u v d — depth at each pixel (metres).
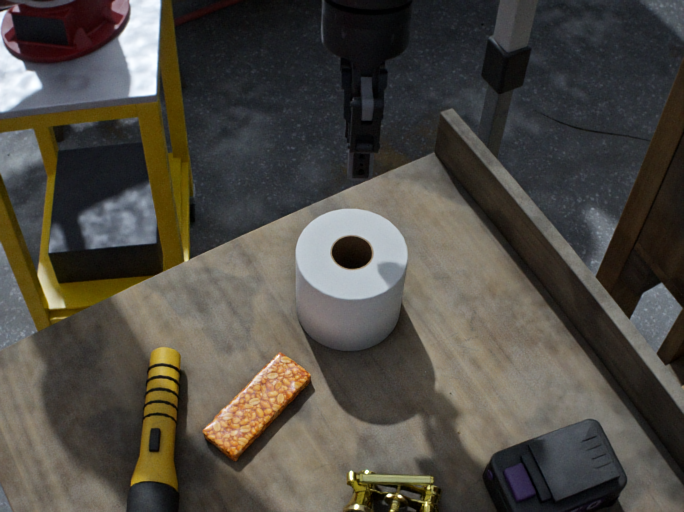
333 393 0.996
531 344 1.034
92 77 1.333
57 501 0.925
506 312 1.052
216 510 0.929
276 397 0.975
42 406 0.974
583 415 0.995
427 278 1.069
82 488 0.933
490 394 1.003
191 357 1.009
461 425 0.984
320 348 1.021
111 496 0.930
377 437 0.974
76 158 1.831
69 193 1.788
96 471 0.942
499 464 0.912
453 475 0.957
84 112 1.329
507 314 1.051
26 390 0.982
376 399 0.995
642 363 0.953
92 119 1.345
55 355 1.003
